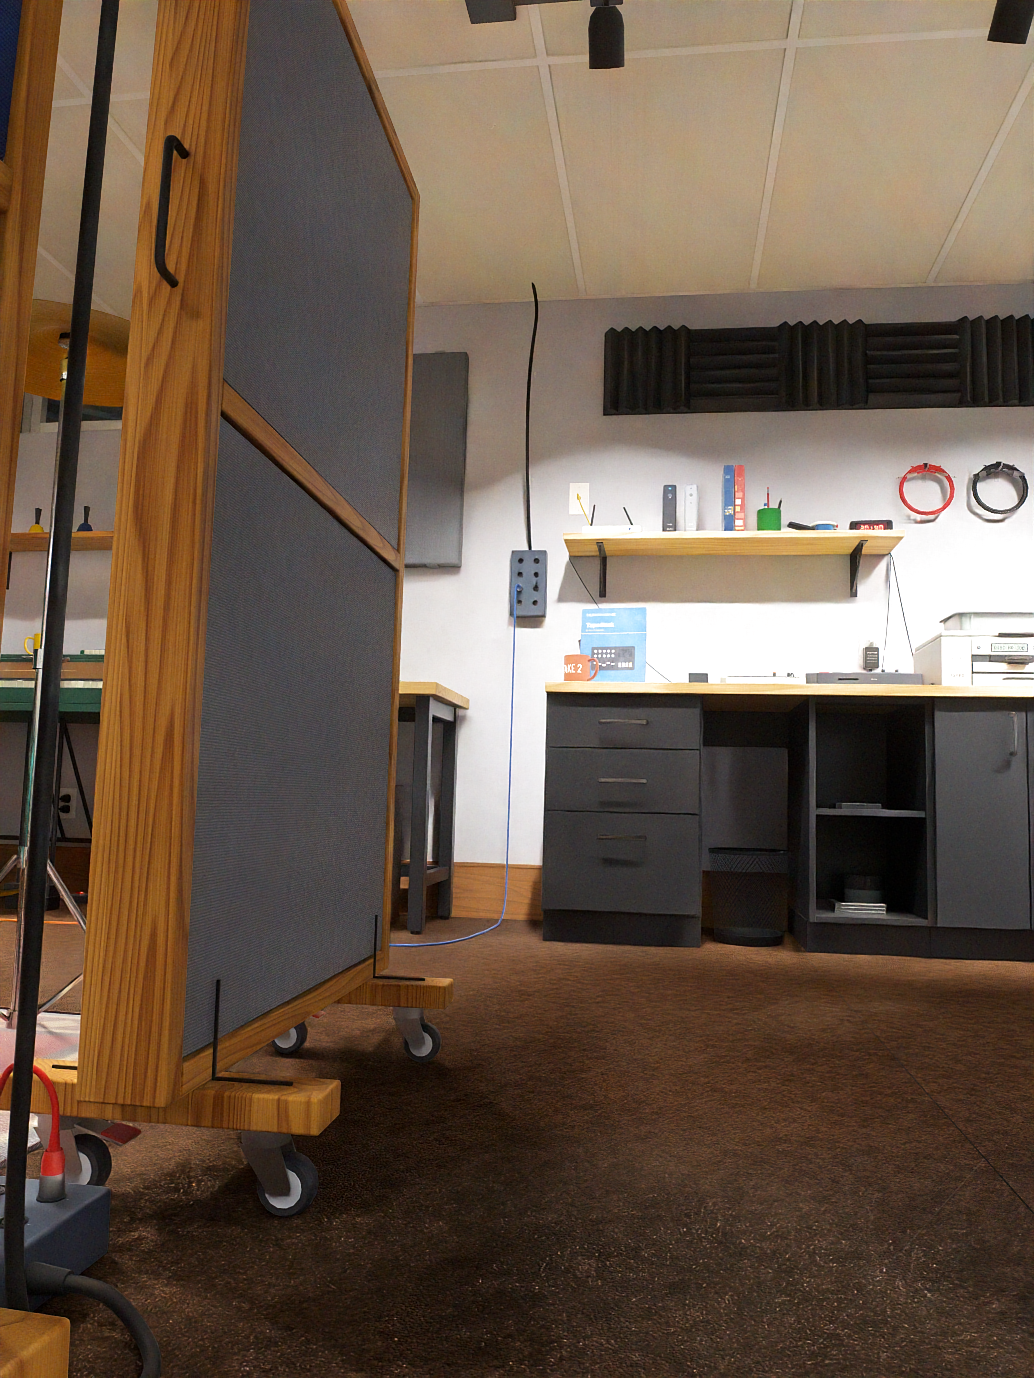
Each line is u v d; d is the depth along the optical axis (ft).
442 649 11.859
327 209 4.400
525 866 11.399
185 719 3.109
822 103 8.564
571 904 9.498
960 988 7.627
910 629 11.140
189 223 3.296
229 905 3.476
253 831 3.682
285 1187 3.182
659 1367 2.398
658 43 7.929
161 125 3.351
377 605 5.311
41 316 4.977
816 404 11.403
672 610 11.532
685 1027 6.112
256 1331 2.509
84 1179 3.275
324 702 4.469
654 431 11.792
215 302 3.259
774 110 8.676
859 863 10.878
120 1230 3.063
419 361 12.121
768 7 7.521
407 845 11.660
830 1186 3.586
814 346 11.454
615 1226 3.209
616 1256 2.994
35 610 12.655
